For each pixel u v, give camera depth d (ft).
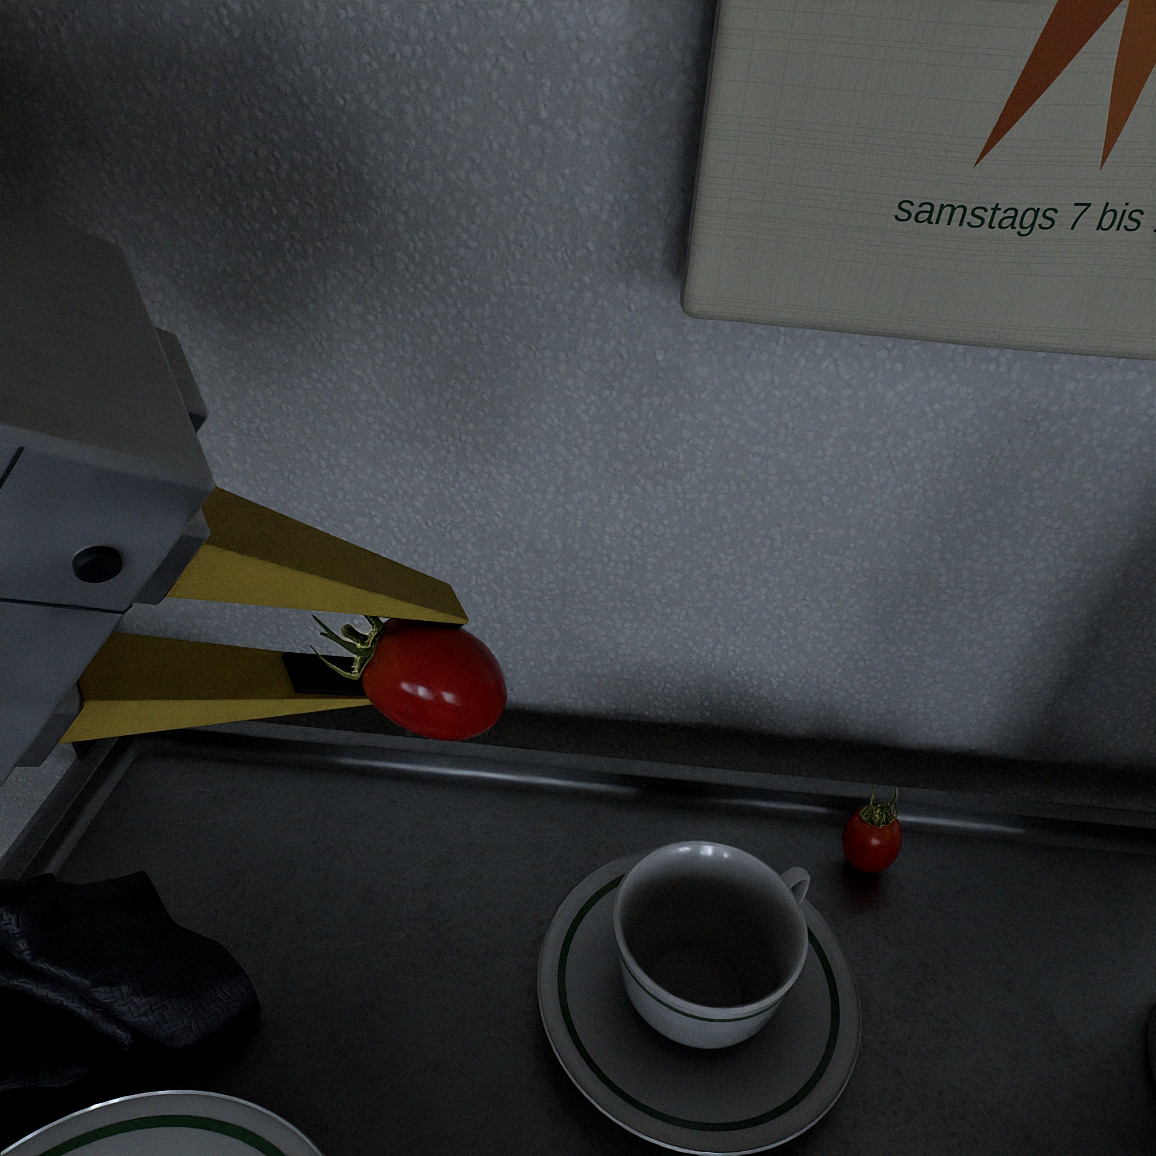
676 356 1.389
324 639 1.823
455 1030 1.345
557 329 1.385
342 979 1.405
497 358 1.424
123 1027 1.263
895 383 1.375
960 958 1.459
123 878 1.361
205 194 1.325
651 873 1.356
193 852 1.589
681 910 1.421
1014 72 0.940
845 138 1.010
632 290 1.337
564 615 1.716
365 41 1.184
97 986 1.202
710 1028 1.186
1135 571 1.520
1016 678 1.682
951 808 1.649
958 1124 1.255
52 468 0.357
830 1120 1.256
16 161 1.328
